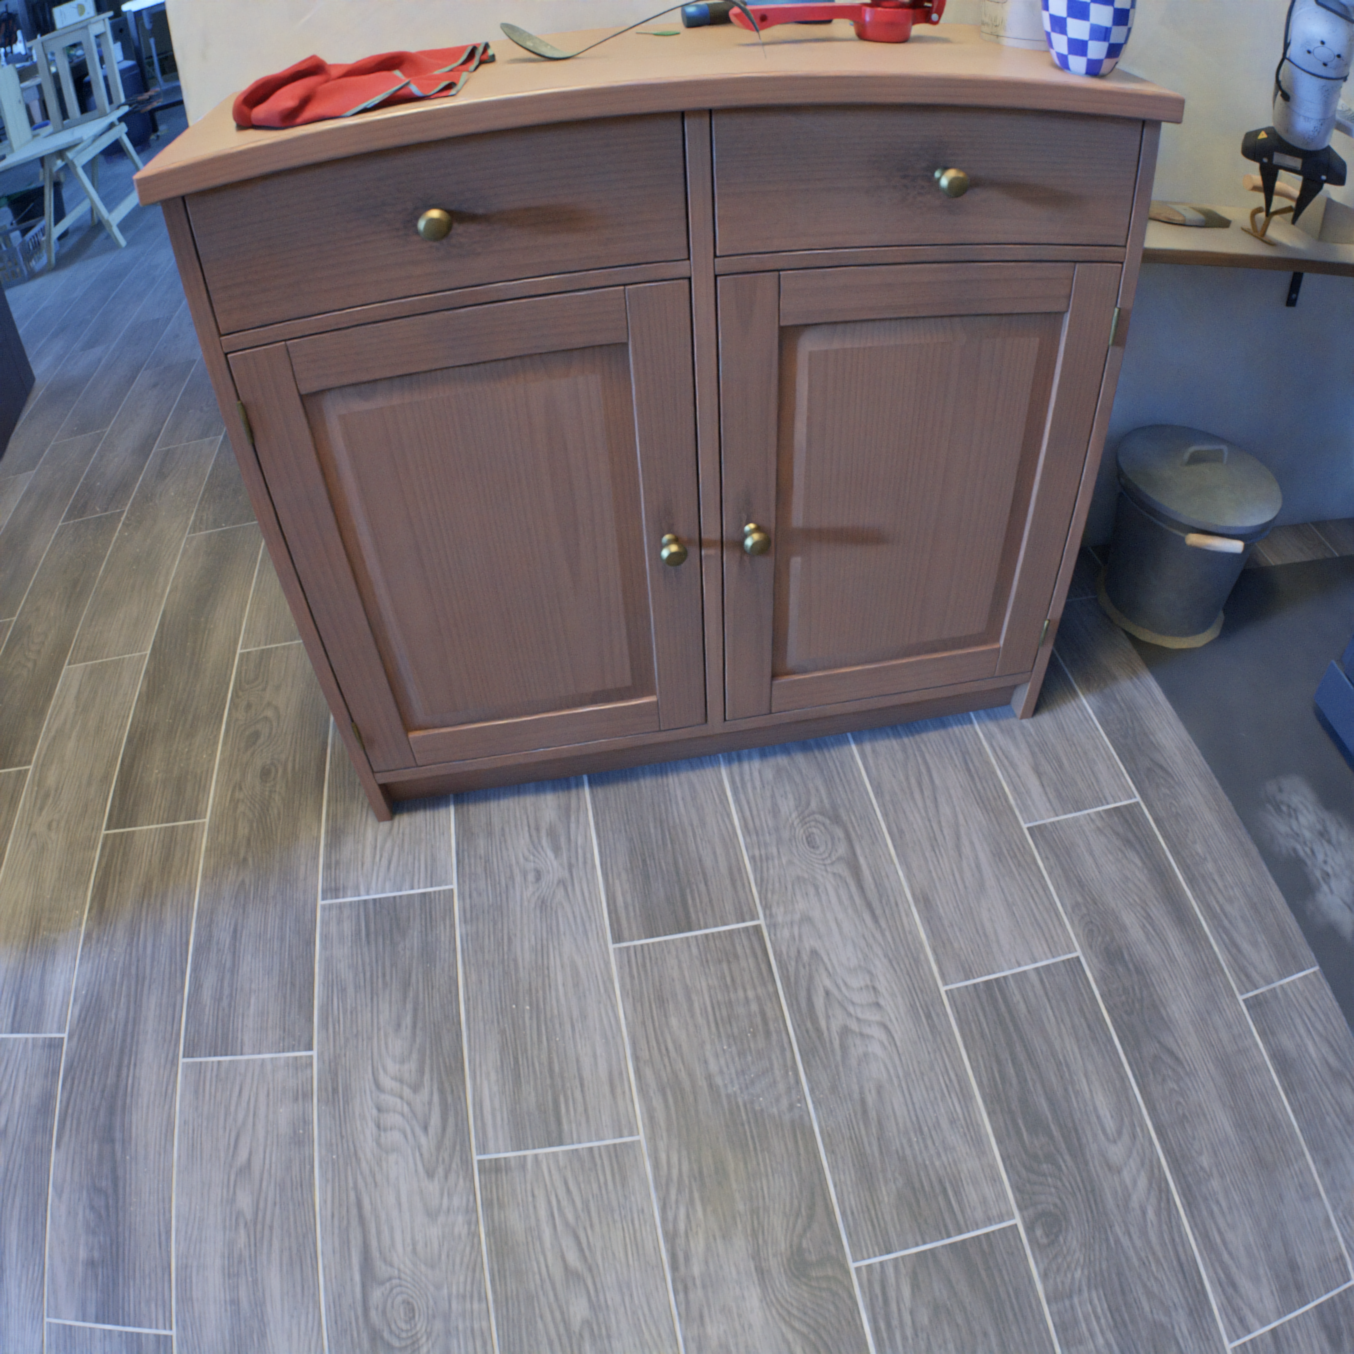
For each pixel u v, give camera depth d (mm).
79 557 1709
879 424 950
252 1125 943
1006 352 909
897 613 1136
